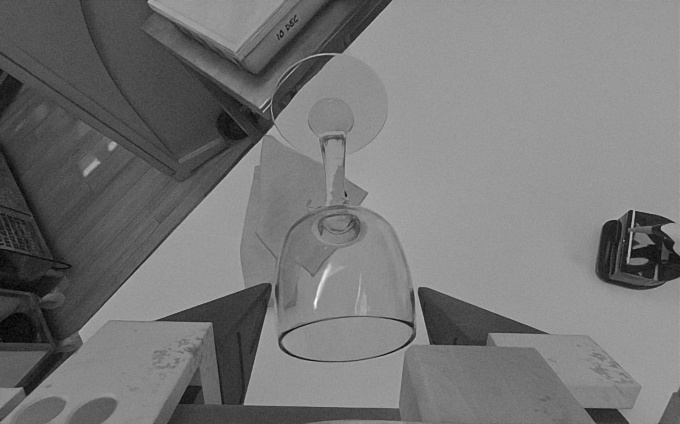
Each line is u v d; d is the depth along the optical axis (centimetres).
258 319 11.7
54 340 156.5
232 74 74.1
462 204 44.9
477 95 50.6
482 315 10.4
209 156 183.6
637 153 40.8
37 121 263.0
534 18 52.8
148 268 57.0
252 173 58.2
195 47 82.5
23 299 168.5
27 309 165.3
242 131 181.0
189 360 6.1
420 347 5.3
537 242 40.3
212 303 10.8
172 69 142.9
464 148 47.9
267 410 5.7
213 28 69.1
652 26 46.4
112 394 5.4
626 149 41.3
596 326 35.5
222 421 5.4
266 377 44.0
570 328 36.1
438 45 56.6
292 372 43.2
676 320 33.7
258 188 54.7
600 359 6.6
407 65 56.9
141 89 142.8
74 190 215.3
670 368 32.5
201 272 53.4
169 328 7.0
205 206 58.5
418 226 45.6
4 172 215.4
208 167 186.8
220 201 57.9
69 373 5.8
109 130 146.0
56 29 113.0
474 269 41.3
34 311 163.3
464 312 10.6
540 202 42.0
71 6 110.5
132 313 54.4
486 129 48.0
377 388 39.5
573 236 39.4
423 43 57.7
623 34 47.3
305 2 69.0
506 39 52.9
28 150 250.6
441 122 50.7
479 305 39.6
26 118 270.1
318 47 69.5
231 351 8.5
